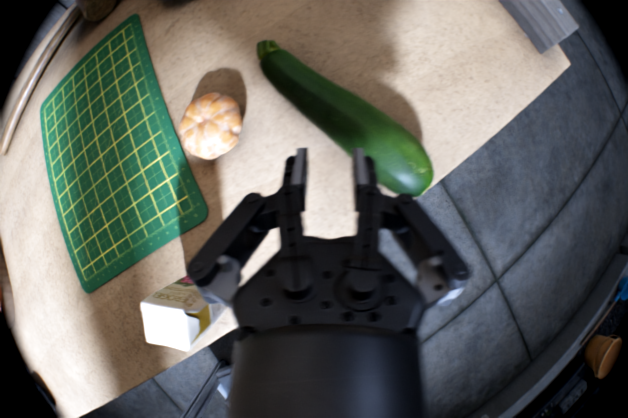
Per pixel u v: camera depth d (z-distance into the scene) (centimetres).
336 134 24.9
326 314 11.7
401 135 23.3
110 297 28.8
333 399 7.1
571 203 107.5
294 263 12.4
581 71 106.2
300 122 28.4
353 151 19.0
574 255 107.9
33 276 29.0
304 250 13.2
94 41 28.4
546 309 108.4
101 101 28.2
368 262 12.4
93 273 28.6
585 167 107.1
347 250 13.9
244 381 8.4
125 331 28.9
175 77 28.4
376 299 12.1
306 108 25.1
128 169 28.3
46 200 28.7
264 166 28.5
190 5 28.2
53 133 28.3
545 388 96.5
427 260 14.1
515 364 108.9
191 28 28.3
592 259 107.8
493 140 107.5
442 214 108.2
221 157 28.5
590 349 90.8
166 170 28.3
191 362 109.9
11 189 28.8
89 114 28.3
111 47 28.1
